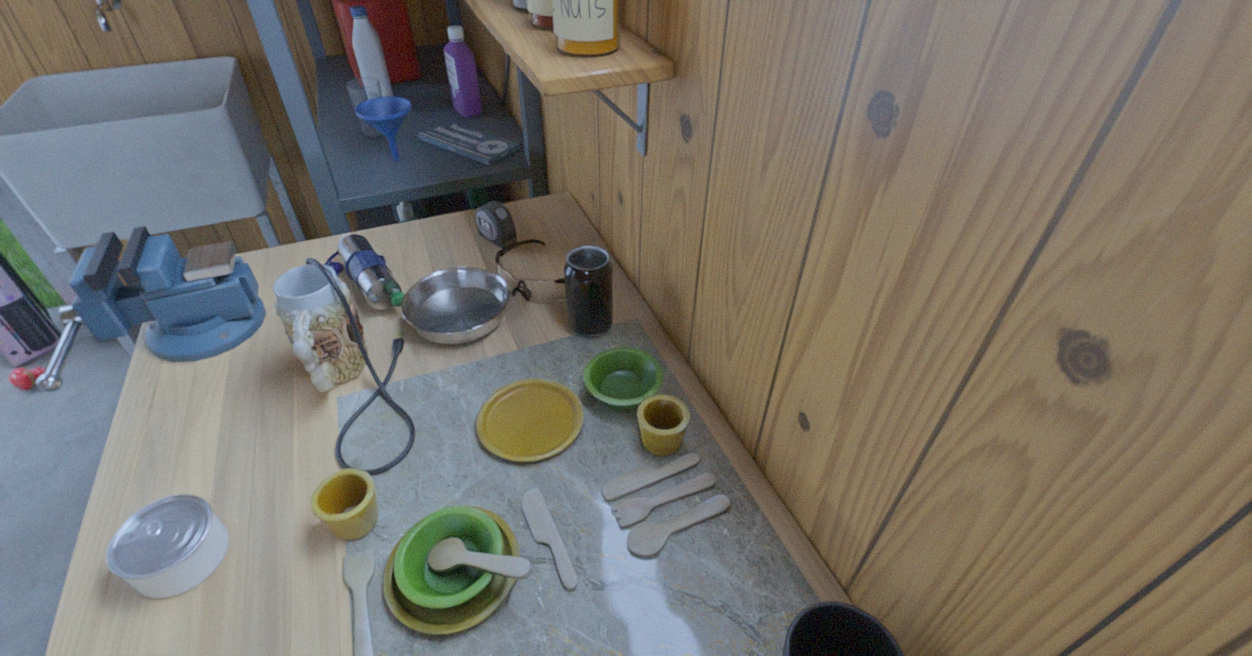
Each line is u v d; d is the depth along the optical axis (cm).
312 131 107.3
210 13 178.0
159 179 155.9
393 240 102.6
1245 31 21.8
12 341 196.5
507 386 75.4
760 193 54.7
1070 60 27.7
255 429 71.3
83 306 73.7
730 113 56.1
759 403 64.7
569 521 62.6
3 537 154.2
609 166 91.5
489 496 64.8
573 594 56.7
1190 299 25.6
